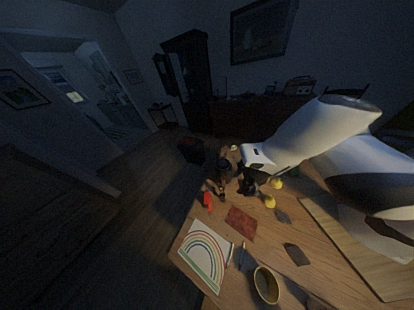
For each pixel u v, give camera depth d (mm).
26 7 1264
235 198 561
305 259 344
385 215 128
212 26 1441
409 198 110
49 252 822
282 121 1442
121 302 780
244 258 385
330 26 1051
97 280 890
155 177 1719
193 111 2144
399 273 305
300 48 1226
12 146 740
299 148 172
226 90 1775
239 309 307
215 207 541
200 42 1443
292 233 417
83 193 933
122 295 805
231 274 360
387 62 1041
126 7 1763
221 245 422
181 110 2810
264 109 1445
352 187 141
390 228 292
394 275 303
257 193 276
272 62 1410
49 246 817
